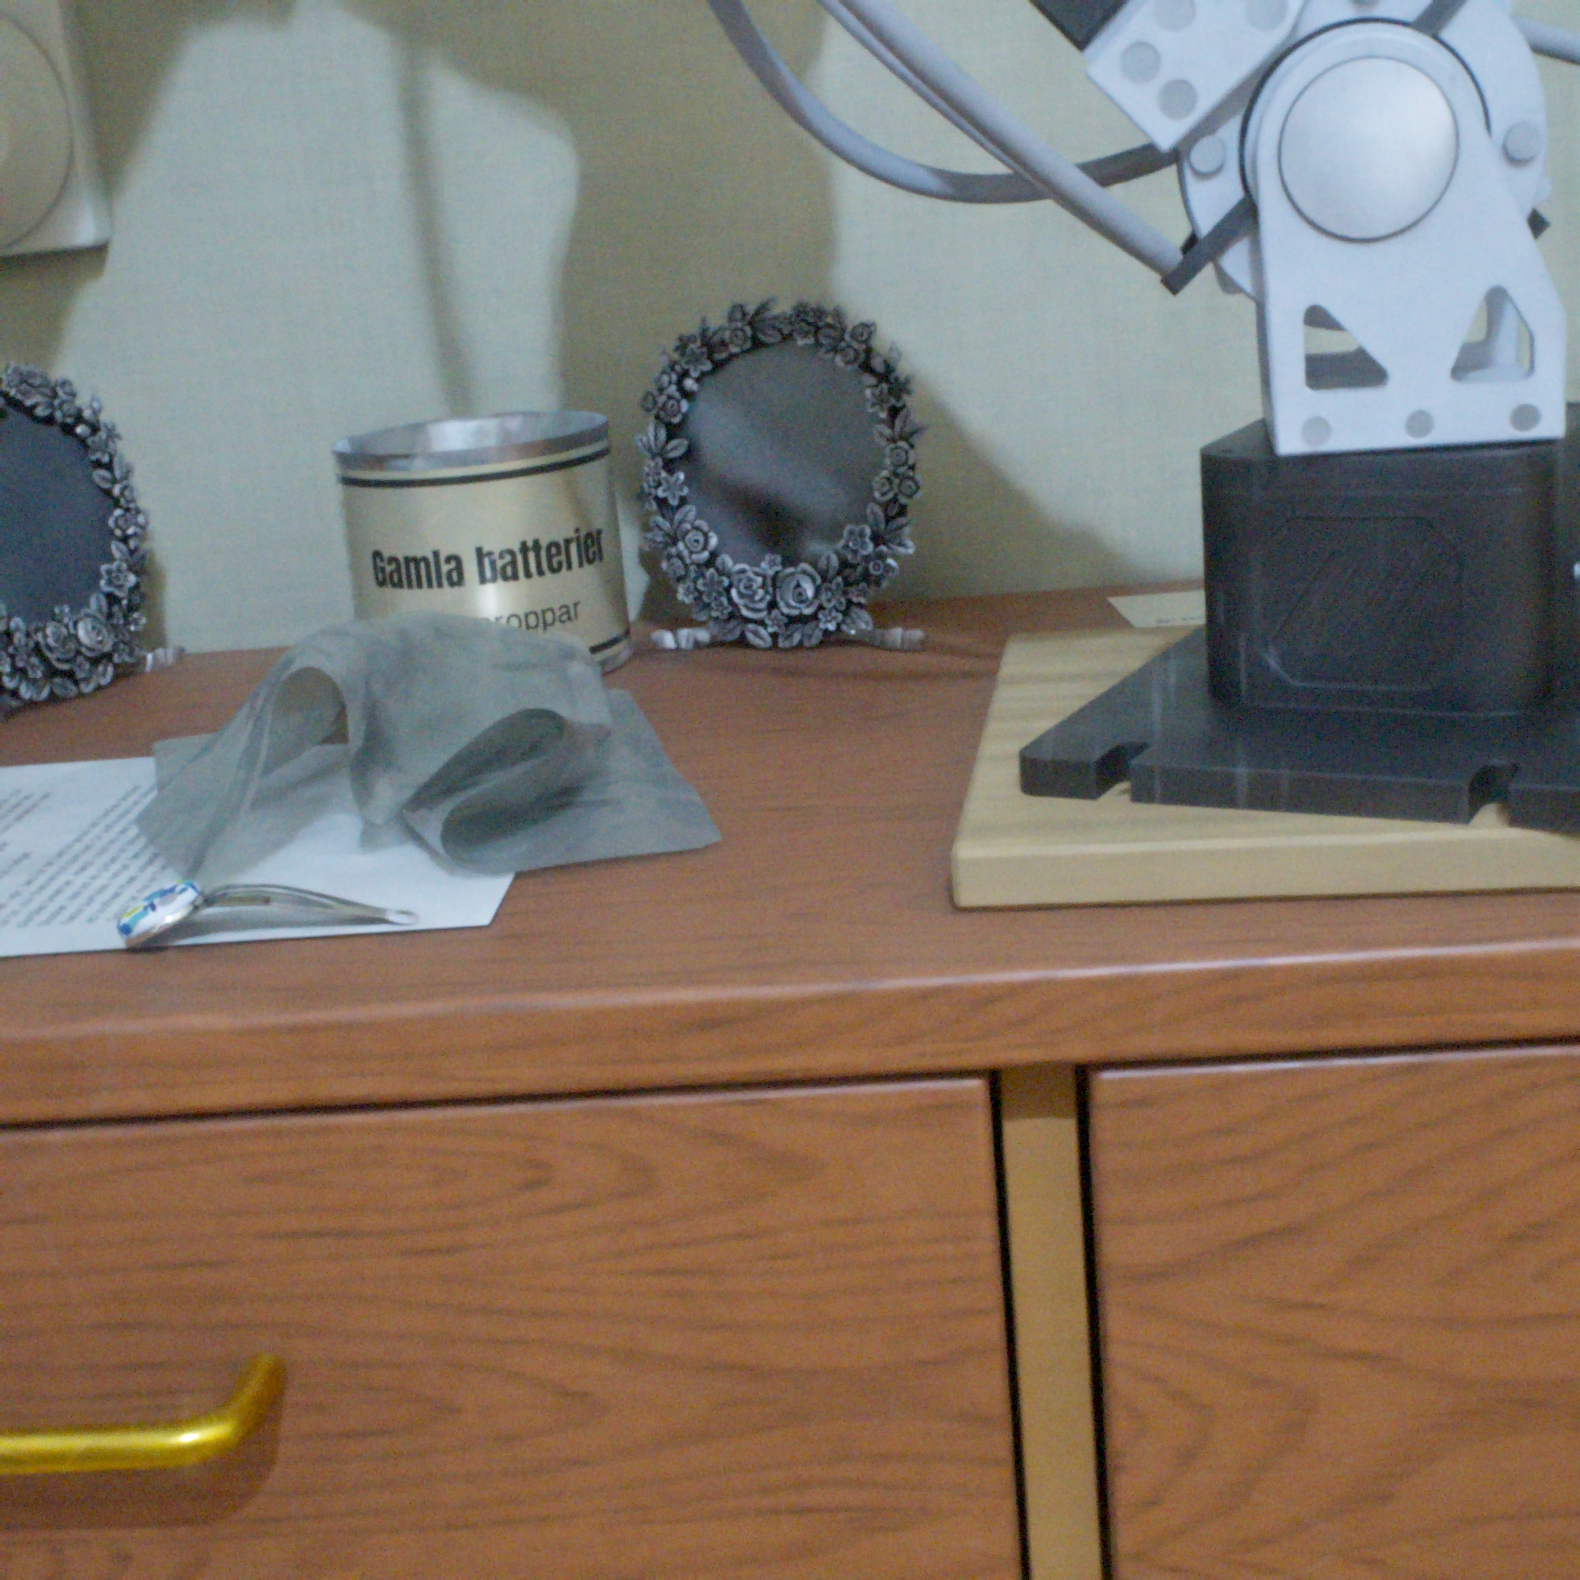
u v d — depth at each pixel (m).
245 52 0.789
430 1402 0.504
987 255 0.793
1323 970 0.459
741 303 0.741
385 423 0.822
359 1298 0.498
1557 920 0.462
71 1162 0.493
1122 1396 0.493
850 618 0.739
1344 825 0.486
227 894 0.519
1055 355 0.801
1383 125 0.496
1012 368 0.803
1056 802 0.519
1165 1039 0.465
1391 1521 0.497
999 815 0.513
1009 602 0.792
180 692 0.770
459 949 0.502
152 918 0.511
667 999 0.470
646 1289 0.493
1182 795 0.507
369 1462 0.509
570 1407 0.502
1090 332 0.798
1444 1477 0.494
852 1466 0.502
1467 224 0.500
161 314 0.816
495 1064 0.476
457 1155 0.487
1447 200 0.500
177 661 0.812
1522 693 0.521
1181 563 0.819
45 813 0.634
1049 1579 0.527
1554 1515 0.495
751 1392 0.498
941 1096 0.476
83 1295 0.501
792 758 0.626
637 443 0.759
